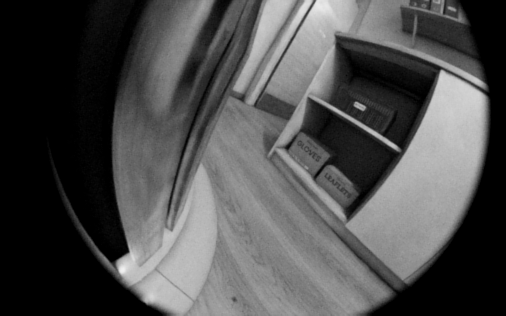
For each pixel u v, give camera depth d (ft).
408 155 1.301
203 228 0.470
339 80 3.171
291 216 1.777
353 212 1.756
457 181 0.728
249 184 2.029
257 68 6.757
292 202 2.088
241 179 2.044
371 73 2.921
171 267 0.256
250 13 0.207
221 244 1.000
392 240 1.069
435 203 0.862
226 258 0.889
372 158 2.707
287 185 2.486
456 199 0.665
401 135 2.355
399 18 2.665
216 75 0.230
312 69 8.020
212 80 0.232
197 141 0.256
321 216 1.993
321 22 6.731
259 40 6.108
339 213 1.768
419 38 2.259
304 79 8.047
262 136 4.138
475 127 0.665
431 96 1.226
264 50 6.483
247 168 2.382
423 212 0.936
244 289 0.671
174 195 0.292
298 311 0.555
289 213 1.820
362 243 1.399
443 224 0.675
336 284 0.875
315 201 2.153
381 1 3.078
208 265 0.361
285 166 2.778
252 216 1.499
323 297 0.712
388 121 1.816
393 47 1.624
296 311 0.554
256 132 4.180
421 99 2.034
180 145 0.182
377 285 0.830
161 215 0.208
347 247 1.489
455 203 0.657
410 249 0.844
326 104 2.459
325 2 6.203
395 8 2.742
